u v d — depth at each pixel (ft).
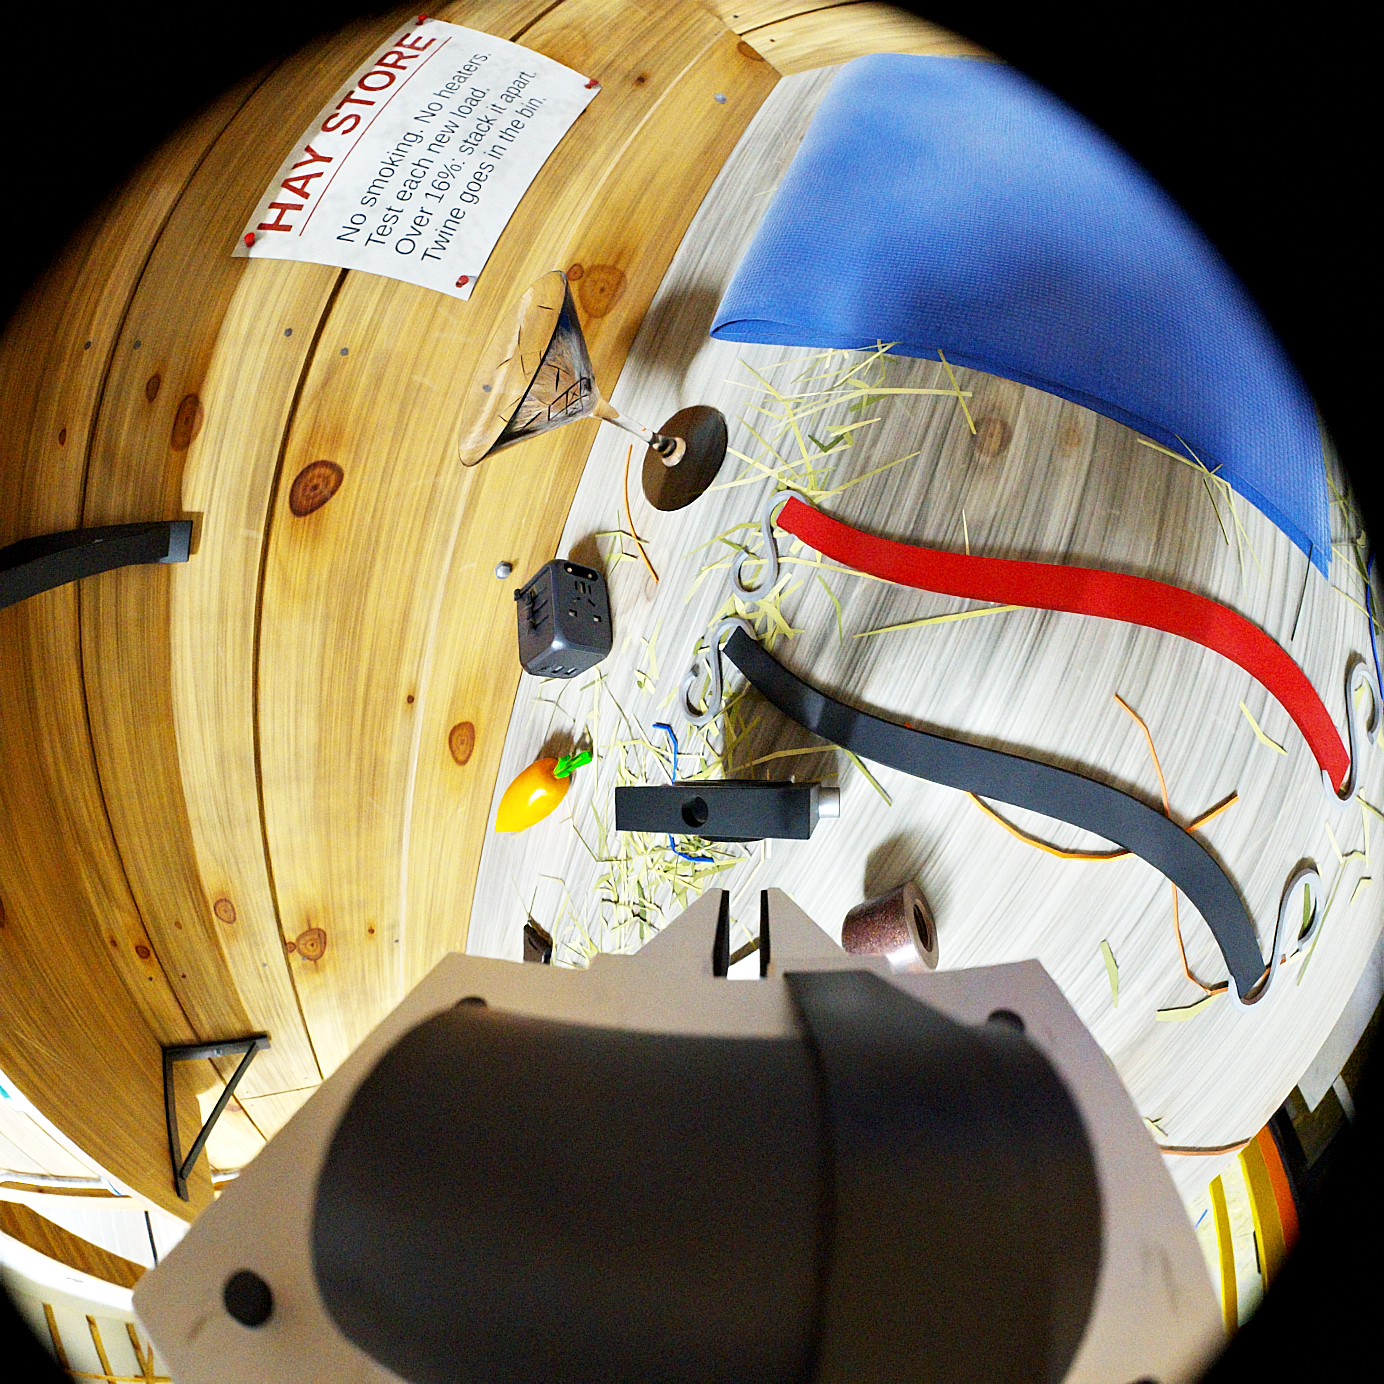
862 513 0.601
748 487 0.758
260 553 0.781
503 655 1.356
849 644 0.653
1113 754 0.357
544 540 1.214
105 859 0.737
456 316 0.711
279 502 0.744
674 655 0.939
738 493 0.777
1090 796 0.375
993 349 0.334
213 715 0.888
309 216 0.277
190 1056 1.211
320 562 0.908
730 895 0.864
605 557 1.090
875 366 0.513
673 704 0.950
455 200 0.450
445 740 1.389
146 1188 0.515
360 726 1.240
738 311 0.601
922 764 0.561
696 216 0.695
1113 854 0.357
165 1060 1.068
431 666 1.223
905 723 0.596
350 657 1.109
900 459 0.525
